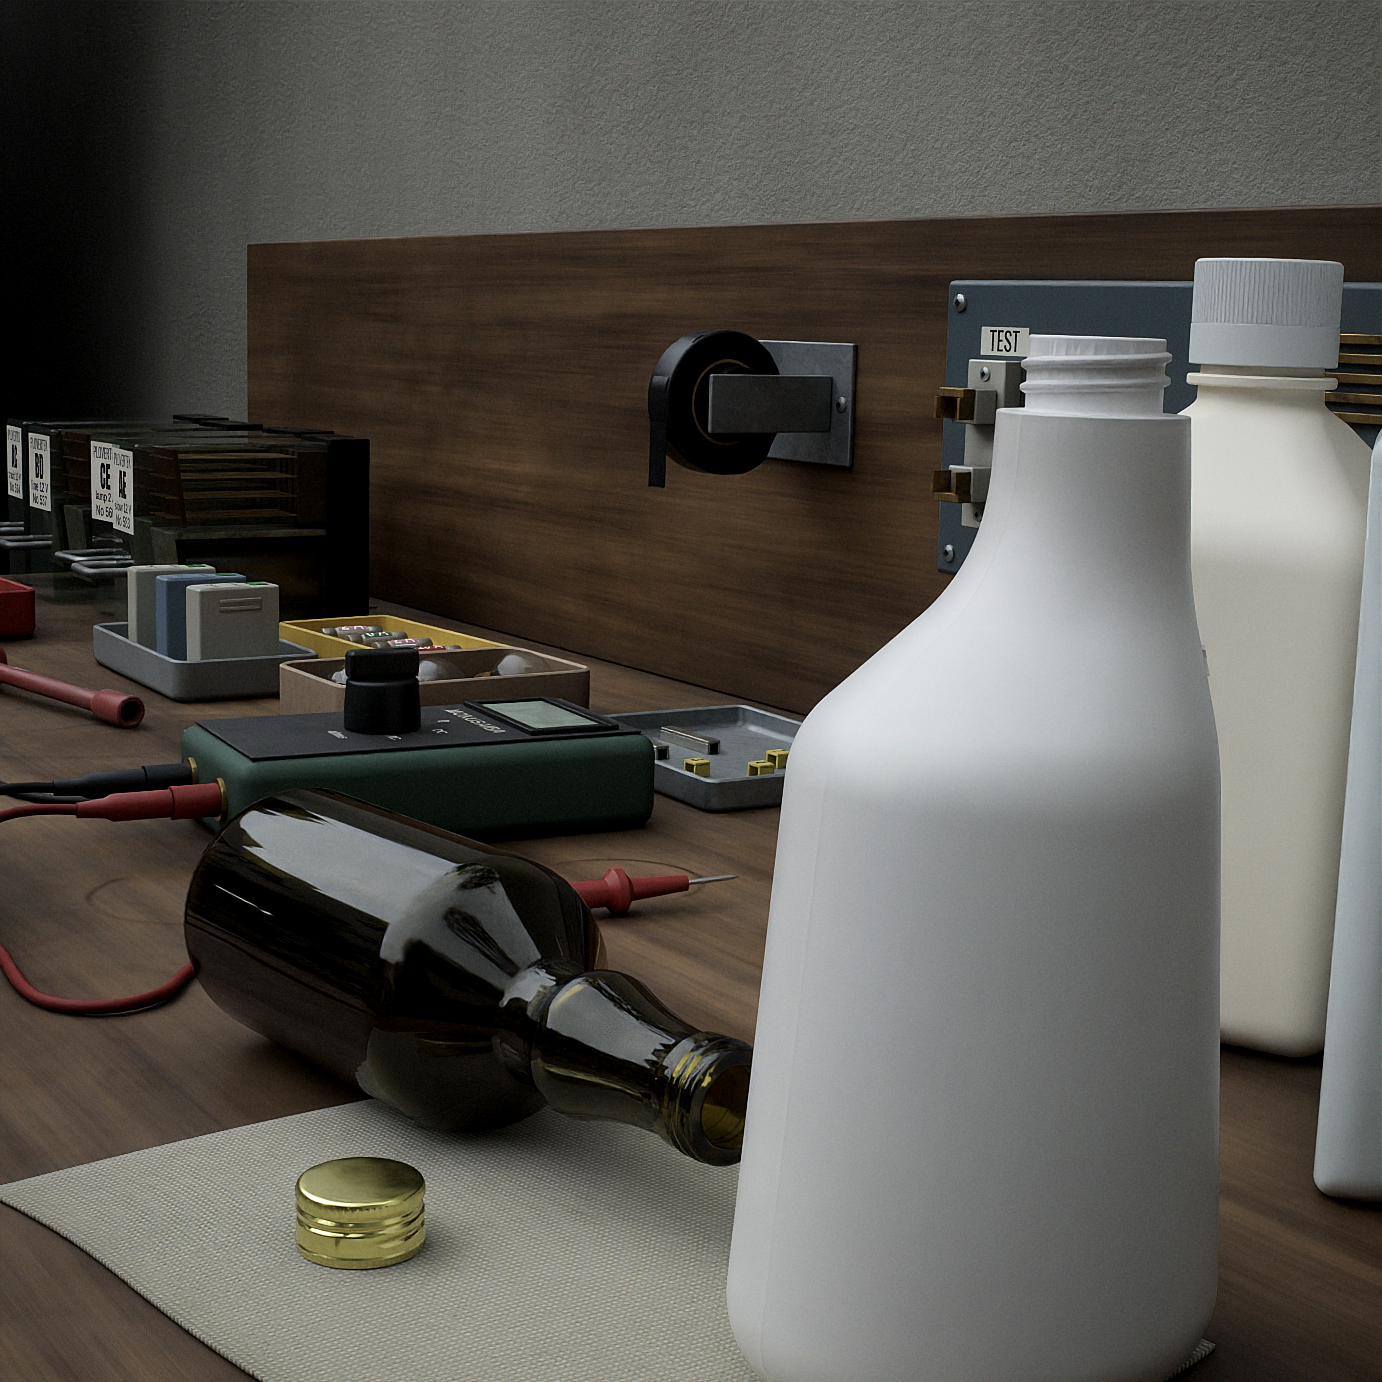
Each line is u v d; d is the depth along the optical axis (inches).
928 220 39.81
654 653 48.61
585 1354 16.56
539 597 52.73
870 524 41.87
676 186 54.82
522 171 61.19
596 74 57.58
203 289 81.68
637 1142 20.89
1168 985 14.91
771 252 43.89
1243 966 23.66
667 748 38.66
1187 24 40.30
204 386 82.25
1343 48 37.37
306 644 49.79
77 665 47.91
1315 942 23.27
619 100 56.74
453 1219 19.02
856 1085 14.73
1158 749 14.70
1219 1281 18.23
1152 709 14.82
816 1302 14.97
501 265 53.13
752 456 42.31
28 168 98.48
